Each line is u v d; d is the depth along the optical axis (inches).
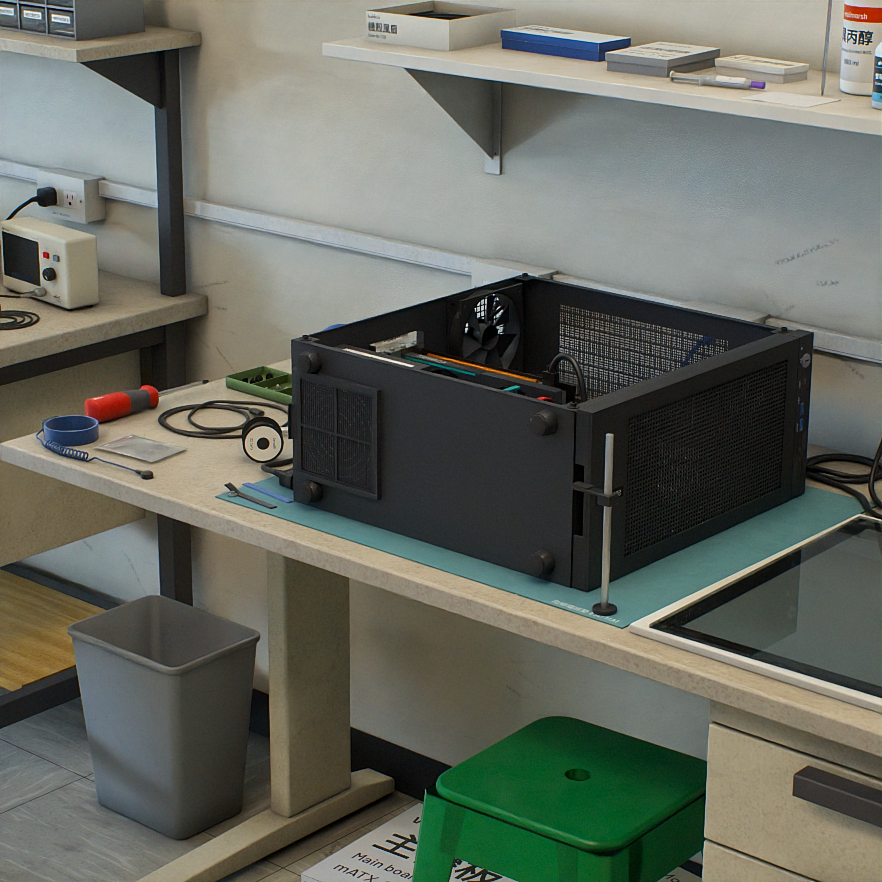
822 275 114.00
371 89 131.20
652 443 98.40
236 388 124.88
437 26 116.74
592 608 94.98
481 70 112.62
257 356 142.81
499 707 135.93
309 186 136.33
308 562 102.79
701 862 128.25
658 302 112.15
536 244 125.76
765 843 91.11
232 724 137.46
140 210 146.93
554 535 97.40
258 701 150.38
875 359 112.33
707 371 100.42
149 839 137.28
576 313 115.77
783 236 114.99
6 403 138.49
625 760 106.88
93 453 114.59
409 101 129.49
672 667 90.11
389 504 103.59
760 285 116.59
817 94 104.71
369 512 104.57
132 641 142.14
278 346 141.34
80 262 140.03
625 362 114.48
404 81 129.39
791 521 105.52
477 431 98.95
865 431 114.45
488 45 118.66
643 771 105.80
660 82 107.70
